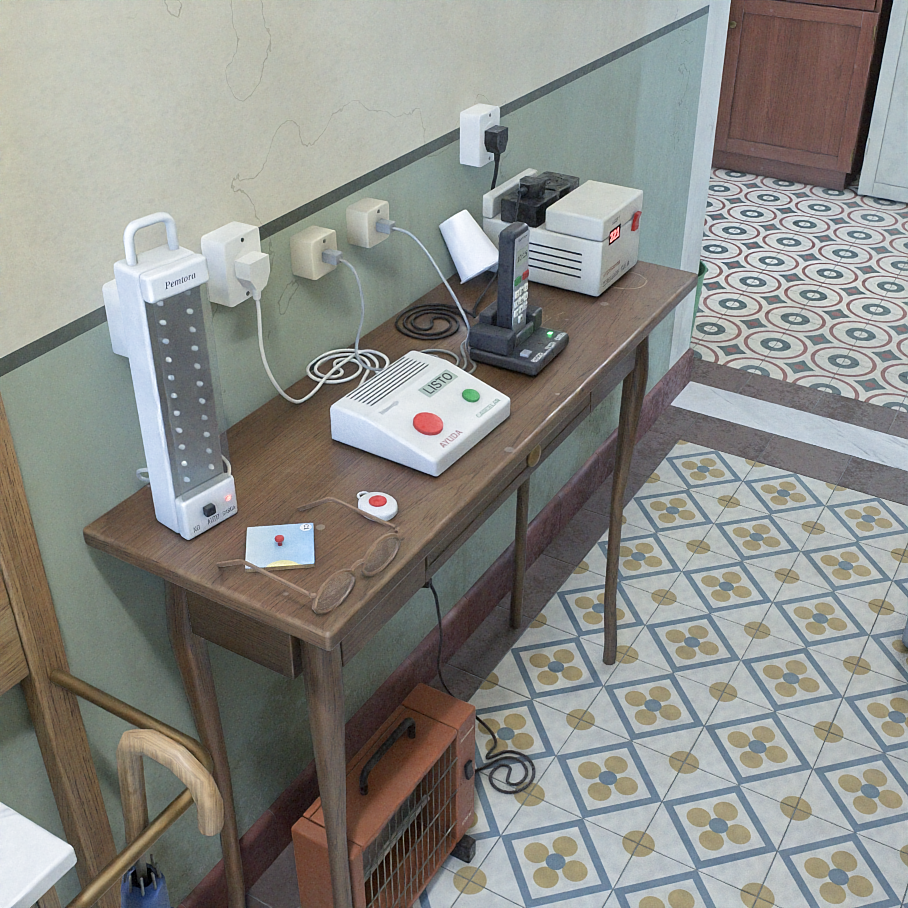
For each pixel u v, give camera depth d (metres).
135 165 1.143
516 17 1.737
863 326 3.405
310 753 1.827
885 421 2.935
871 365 3.195
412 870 1.712
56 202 1.069
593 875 1.768
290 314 1.446
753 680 2.133
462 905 1.722
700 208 2.811
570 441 2.467
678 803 1.888
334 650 1.179
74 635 1.260
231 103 1.240
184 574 1.139
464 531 1.401
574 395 1.445
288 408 1.413
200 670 1.324
